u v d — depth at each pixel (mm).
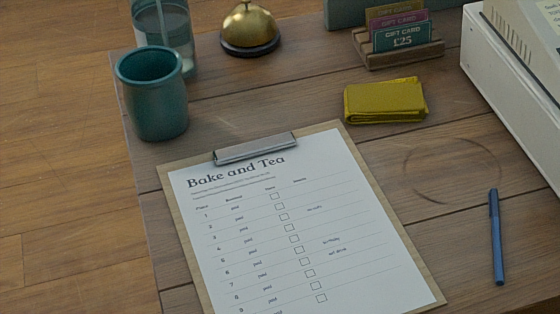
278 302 912
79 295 2056
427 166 1081
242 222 995
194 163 1067
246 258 955
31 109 2558
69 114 2547
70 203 2279
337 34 1289
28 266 2116
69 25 2886
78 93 2621
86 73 2695
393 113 1132
